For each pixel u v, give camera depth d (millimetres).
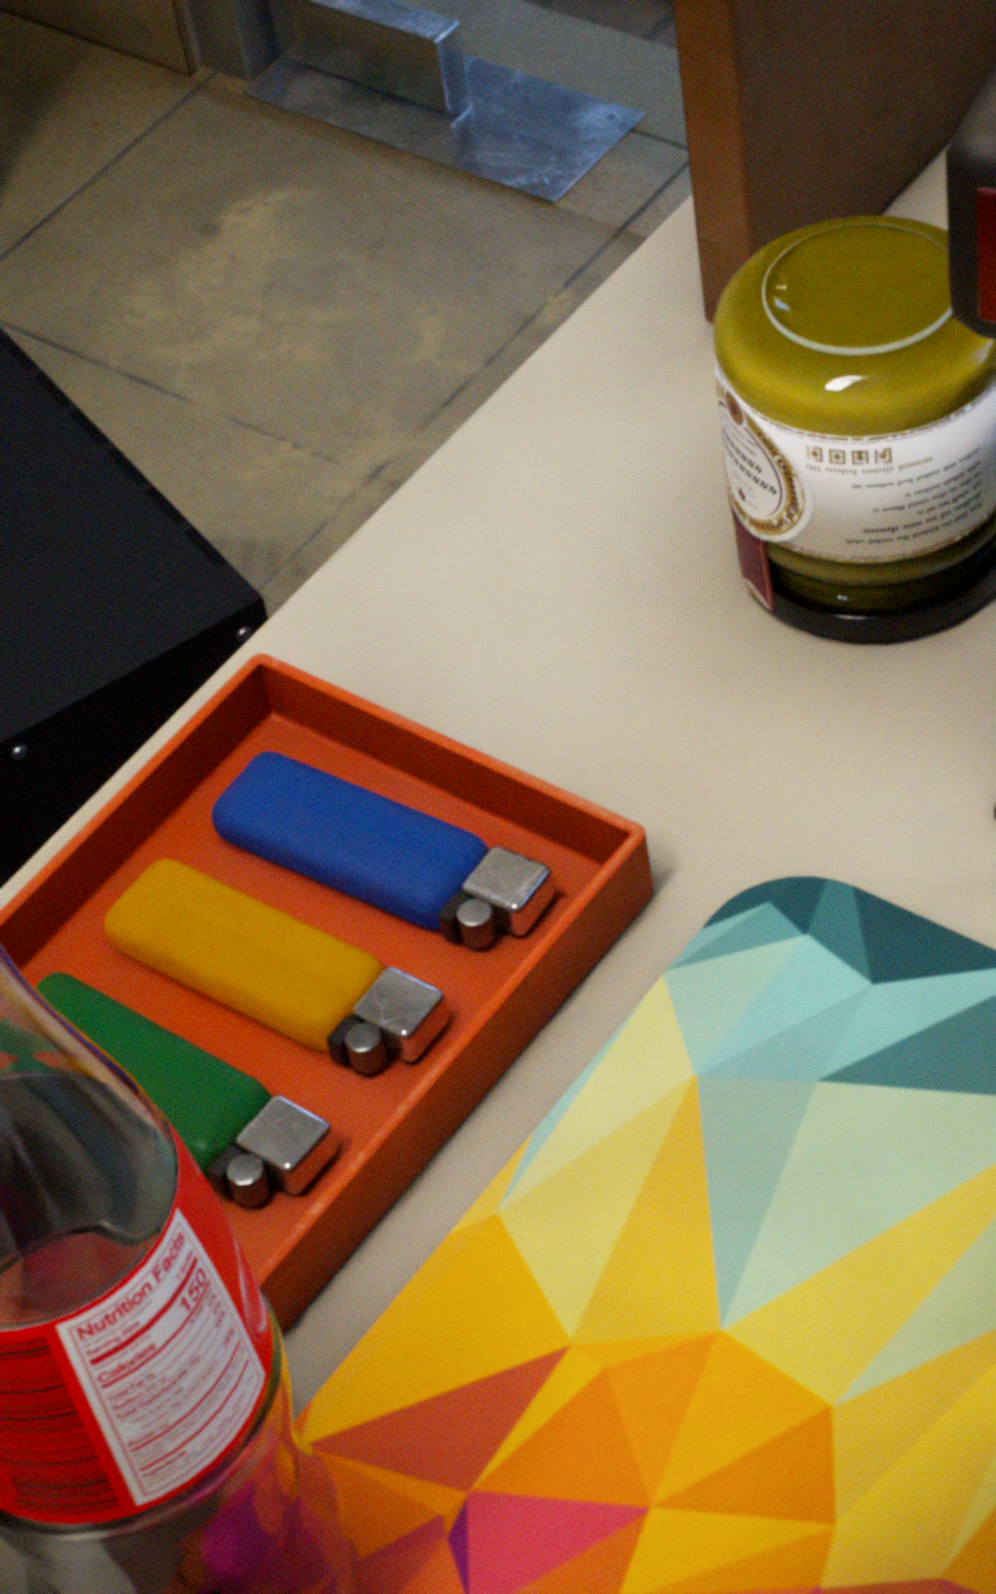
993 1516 587
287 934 685
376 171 2407
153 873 701
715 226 798
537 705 743
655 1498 598
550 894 693
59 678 1270
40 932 704
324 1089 671
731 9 744
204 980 684
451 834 698
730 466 730
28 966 704
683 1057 666
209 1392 507
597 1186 647
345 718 728
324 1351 632
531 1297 632
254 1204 650
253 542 2148
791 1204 639
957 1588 578
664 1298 628
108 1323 483
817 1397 608
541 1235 641
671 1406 611
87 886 712
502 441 807
